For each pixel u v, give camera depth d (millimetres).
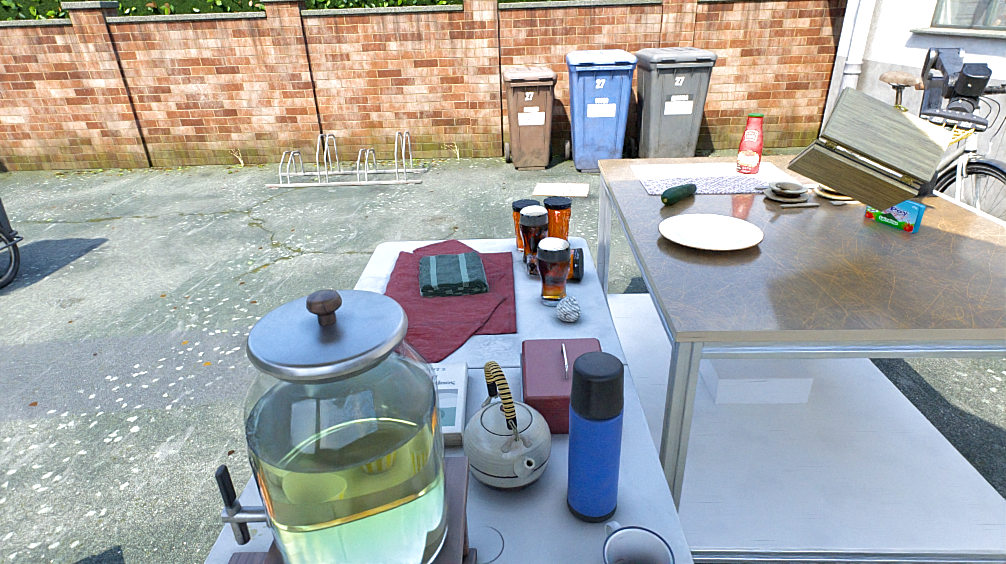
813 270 1327
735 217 1665
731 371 1853
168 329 2906
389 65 5647
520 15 5443
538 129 5275
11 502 1888
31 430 2219
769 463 1619
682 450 1248
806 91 5738
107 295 3288
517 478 864
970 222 1570
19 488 1944
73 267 3680
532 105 5162
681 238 1477
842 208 1706
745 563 1399
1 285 3401
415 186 5115
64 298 3271
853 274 1302
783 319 1130
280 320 514
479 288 1513
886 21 4309
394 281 1565
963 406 2171
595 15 5440
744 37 5519
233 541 840
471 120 5840
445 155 6041
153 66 5661
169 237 4127
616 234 3897
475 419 906
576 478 824
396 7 5396
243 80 5715
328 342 477
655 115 5057
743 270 1339
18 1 5887
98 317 3048
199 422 2230
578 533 833
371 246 3843
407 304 1447
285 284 3345
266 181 5431
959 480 1540
